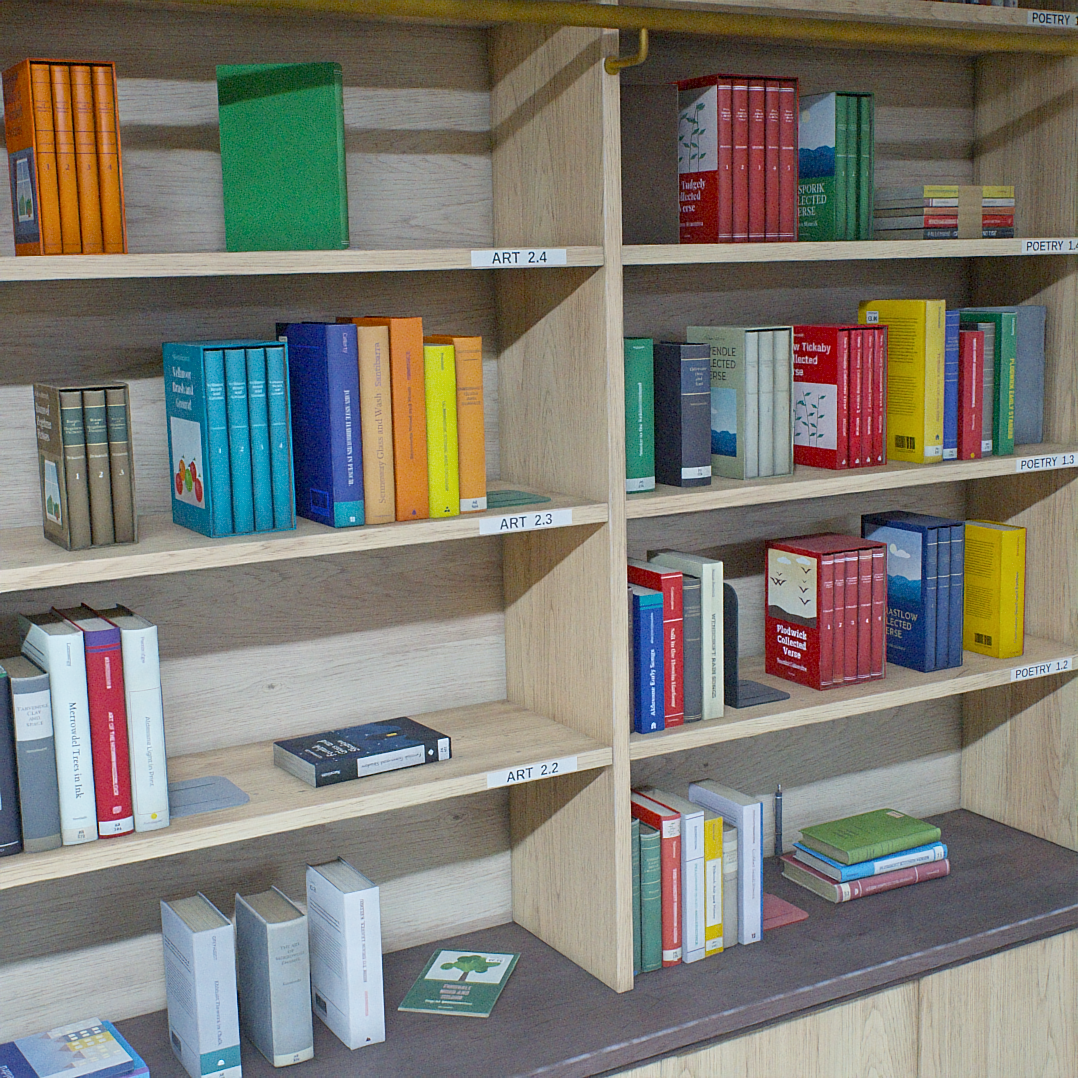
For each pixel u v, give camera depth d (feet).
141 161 6.484
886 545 7.750
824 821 8.791
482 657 7.579
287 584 7.039
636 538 7.927
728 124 6.946
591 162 6.534
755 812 7.436
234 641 6.951
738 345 7.193
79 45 6.306
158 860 6.909
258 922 6.439
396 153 7.029
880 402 7.610
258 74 6.161
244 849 7.101
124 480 5.880
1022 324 8.274
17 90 5.673
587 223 6.608
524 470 7.283
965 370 7.714
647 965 7.232
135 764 5.908
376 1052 6.564
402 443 6.274
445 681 7.496
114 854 5.825
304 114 6.187
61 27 6.263
